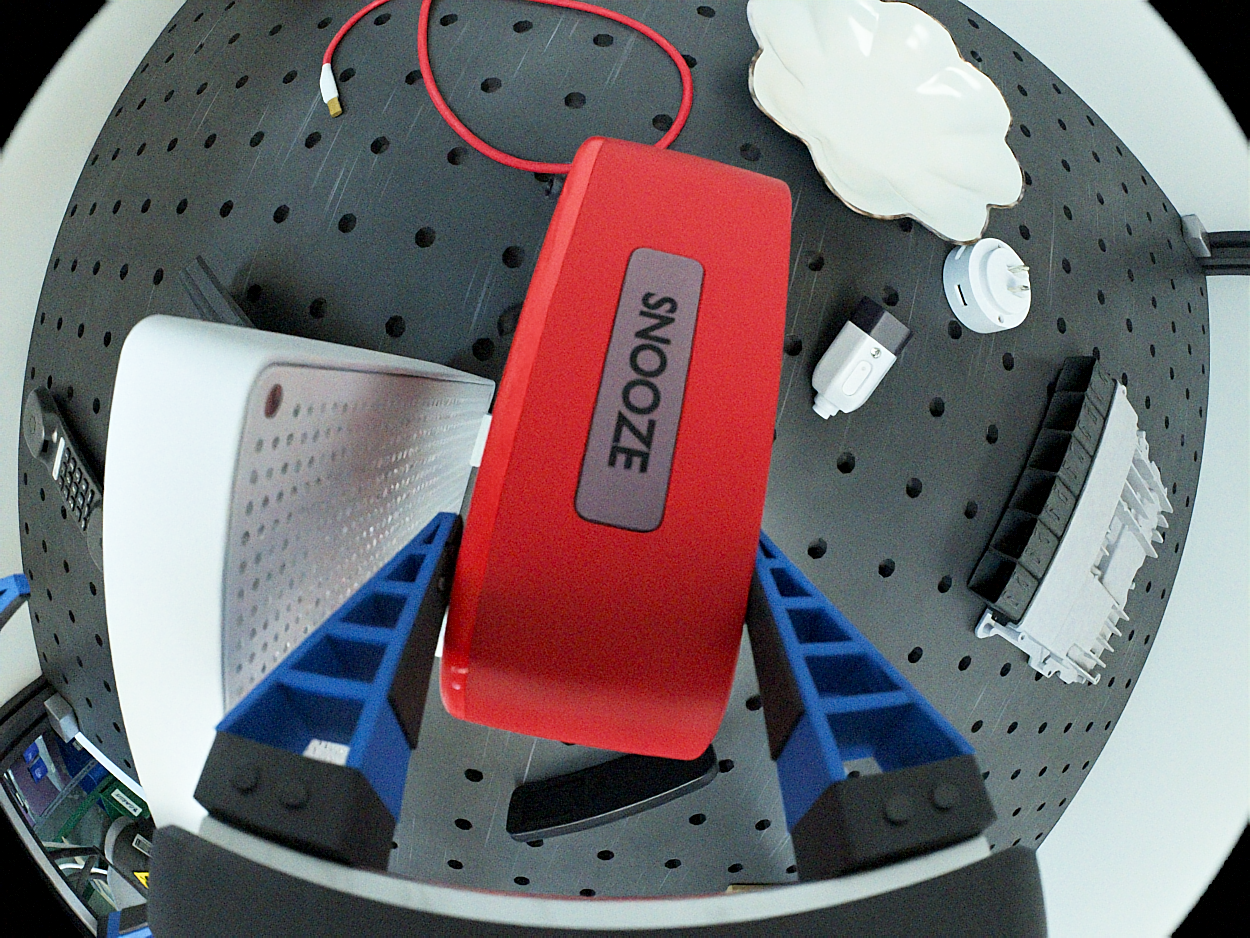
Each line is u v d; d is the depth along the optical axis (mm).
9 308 179
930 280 285
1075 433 265
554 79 253
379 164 254
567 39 248
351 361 98
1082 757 369
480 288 271
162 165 232
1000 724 342
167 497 64
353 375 101
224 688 72
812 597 93
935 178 257
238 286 257
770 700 83
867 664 80
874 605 313
